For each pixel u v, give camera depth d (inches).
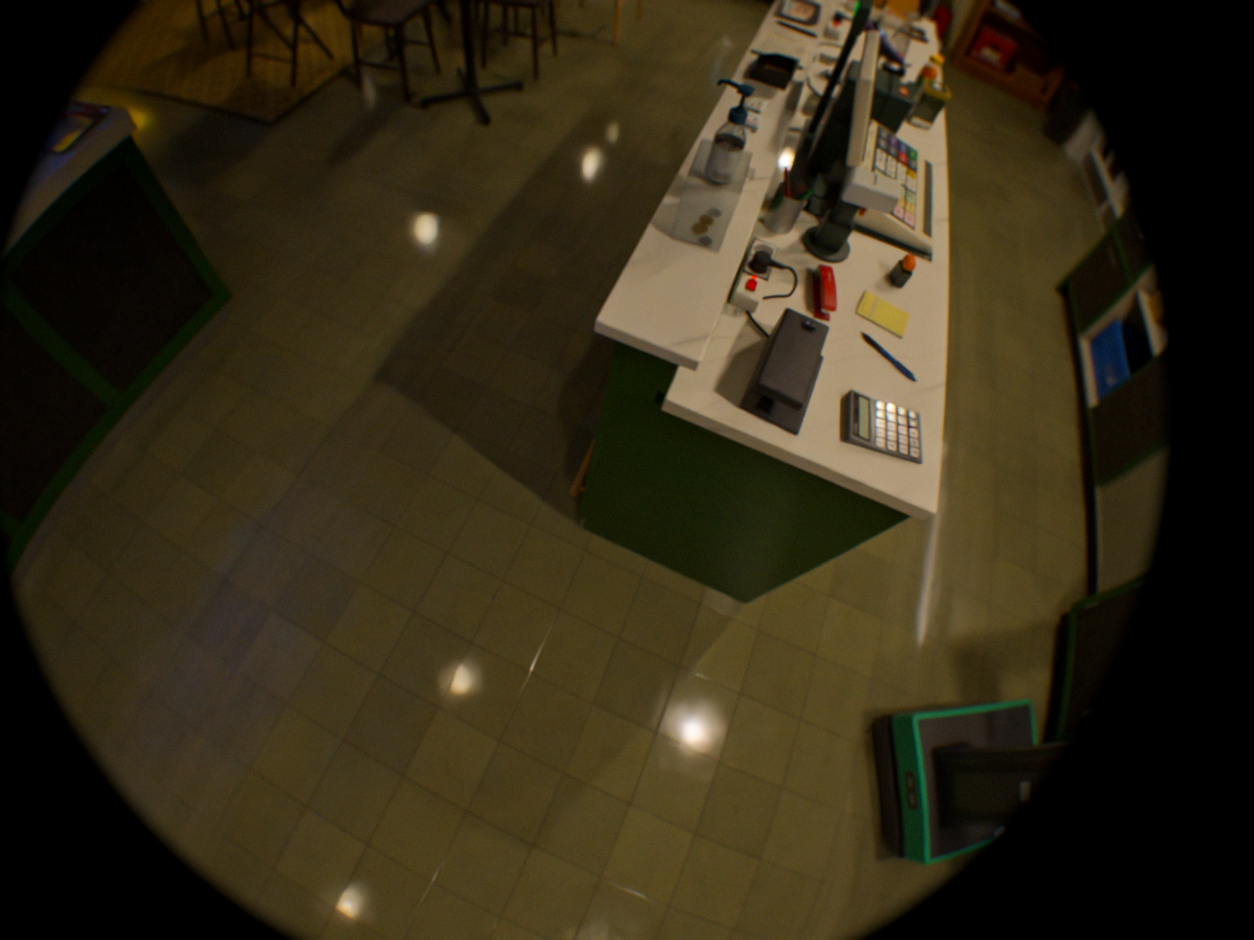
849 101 52.73
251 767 51.14
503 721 55.96
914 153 50.11
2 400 48.02
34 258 46.89
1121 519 62.80
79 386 58.53
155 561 61.09
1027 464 76.75
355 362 77.87
